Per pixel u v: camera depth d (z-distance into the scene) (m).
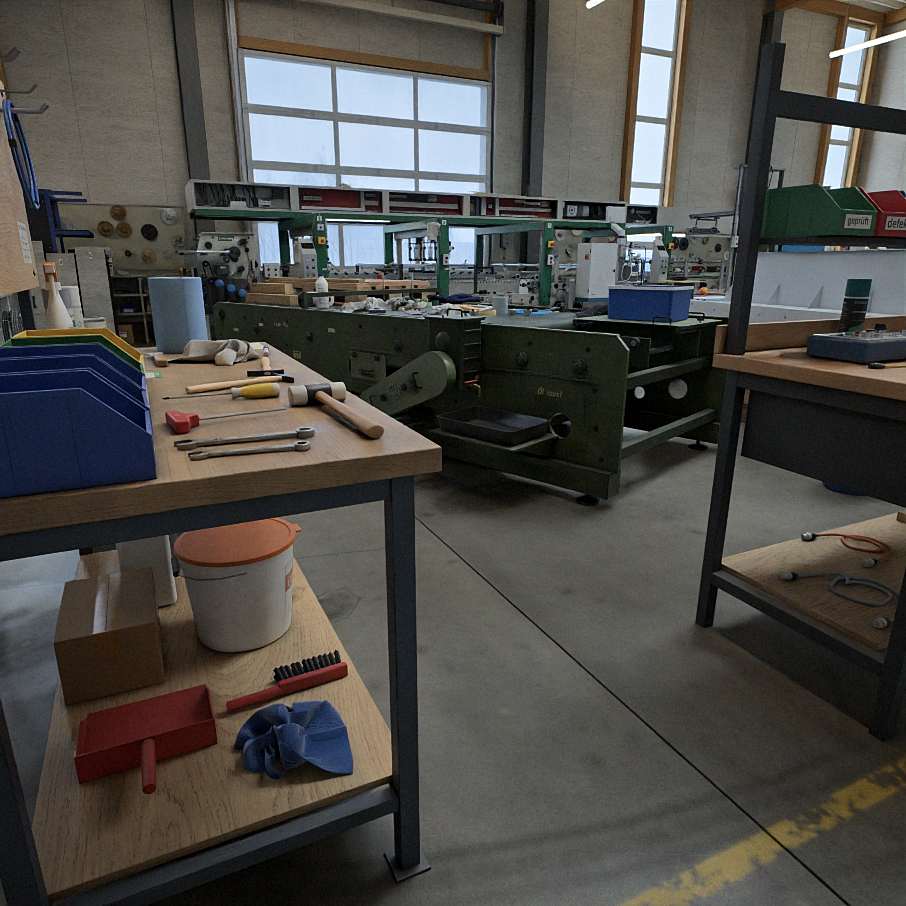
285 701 1.416
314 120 9.683
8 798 0.877
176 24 8.540
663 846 1.294
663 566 2.489
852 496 3.240
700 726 1.630
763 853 1.279
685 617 2.131
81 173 8.763
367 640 1.998
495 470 3.637
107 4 8.410
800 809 1.382
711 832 1.326
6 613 2.149
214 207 7.389
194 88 8.815
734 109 13.218
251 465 0.889
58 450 0.775
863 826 1.341
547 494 3.261
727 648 1.960
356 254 10.480
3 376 0.854
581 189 12.166
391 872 1.238
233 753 1.265
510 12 10.711
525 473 3.317
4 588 2.313
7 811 0.881
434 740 1.580
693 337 3.594
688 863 1.258
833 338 1.709
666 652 1.939
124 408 0.928
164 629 1.693
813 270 4.310
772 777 1.468
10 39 8.087
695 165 13.163
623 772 1.482
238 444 0.991
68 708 1.392
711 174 13.401
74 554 2.583
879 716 1.575
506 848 1.289
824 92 14.151
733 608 2.187
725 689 1.771
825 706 1.704
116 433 0.798
